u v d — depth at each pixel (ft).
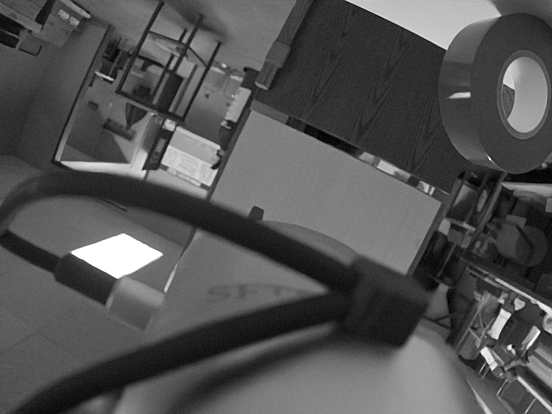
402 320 0.166
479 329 9.296
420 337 0.192
